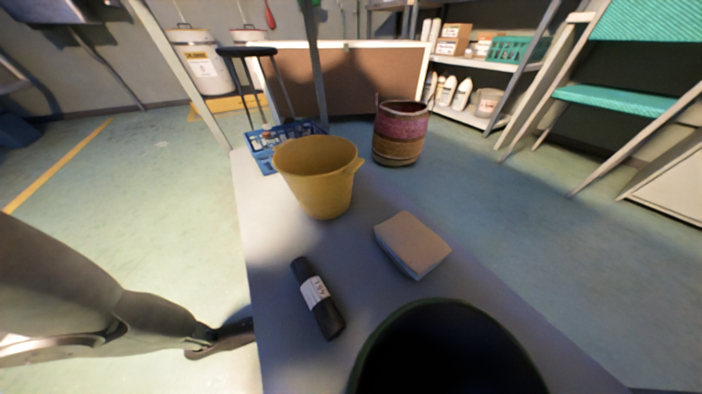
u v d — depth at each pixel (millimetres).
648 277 654
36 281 181
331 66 1375
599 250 734
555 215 873
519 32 1391
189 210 888
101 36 1605
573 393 323
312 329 391
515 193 991
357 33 2569
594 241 766
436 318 170
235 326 509
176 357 489
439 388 229
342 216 630
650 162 1101
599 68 1129
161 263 686
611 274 662
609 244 755
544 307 582
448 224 830
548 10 975
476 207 911
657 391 306
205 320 552
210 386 450
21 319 188
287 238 562
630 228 817
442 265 499
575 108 1297
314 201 527
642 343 515
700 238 779
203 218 851
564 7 1176
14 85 1340
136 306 288
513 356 122
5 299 168
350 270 488
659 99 774
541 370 345
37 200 936
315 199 519
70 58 1592
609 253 724
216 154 1290
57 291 195
